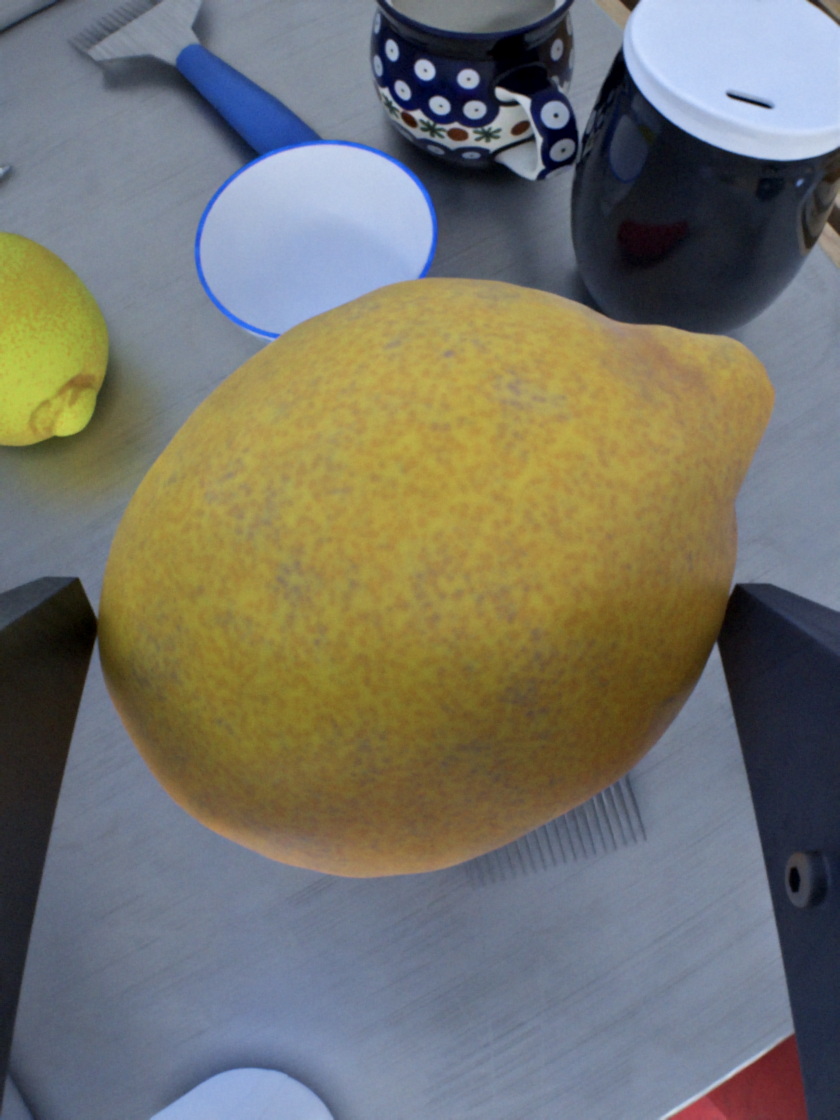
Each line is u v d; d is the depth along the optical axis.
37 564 0.332
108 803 0.310
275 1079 0.273
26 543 0.335
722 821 0.304
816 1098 0.082
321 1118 0.265
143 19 0.387
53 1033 0.288
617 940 0.295
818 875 0.085
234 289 0.325
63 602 0.110
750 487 0.334
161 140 0.382
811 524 0.330
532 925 0.297
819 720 0.091
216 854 0.305
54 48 0.401
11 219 0.374
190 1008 0.291
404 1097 0.282
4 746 0.091
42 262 0.300
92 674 0.321
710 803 0.306
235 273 0.328
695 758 0.310
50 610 0.105
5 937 0.088
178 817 0.308
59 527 0.336
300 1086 0.279
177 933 0.298
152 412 0.347
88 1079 0.284
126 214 0.372
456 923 0.298
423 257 0.315
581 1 0.400
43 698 0.103
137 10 0.402
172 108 0.387
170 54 0.380
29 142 0.385
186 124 0.384
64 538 0.335
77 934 0.298
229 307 0.312
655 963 0.292
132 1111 0.281
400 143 0.377
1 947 0.087
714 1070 0.282
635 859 0.302
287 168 0.322
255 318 0.326
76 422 0.310
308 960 0.295
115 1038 0.288
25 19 0.408
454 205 0.368
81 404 0.308
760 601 0.109
